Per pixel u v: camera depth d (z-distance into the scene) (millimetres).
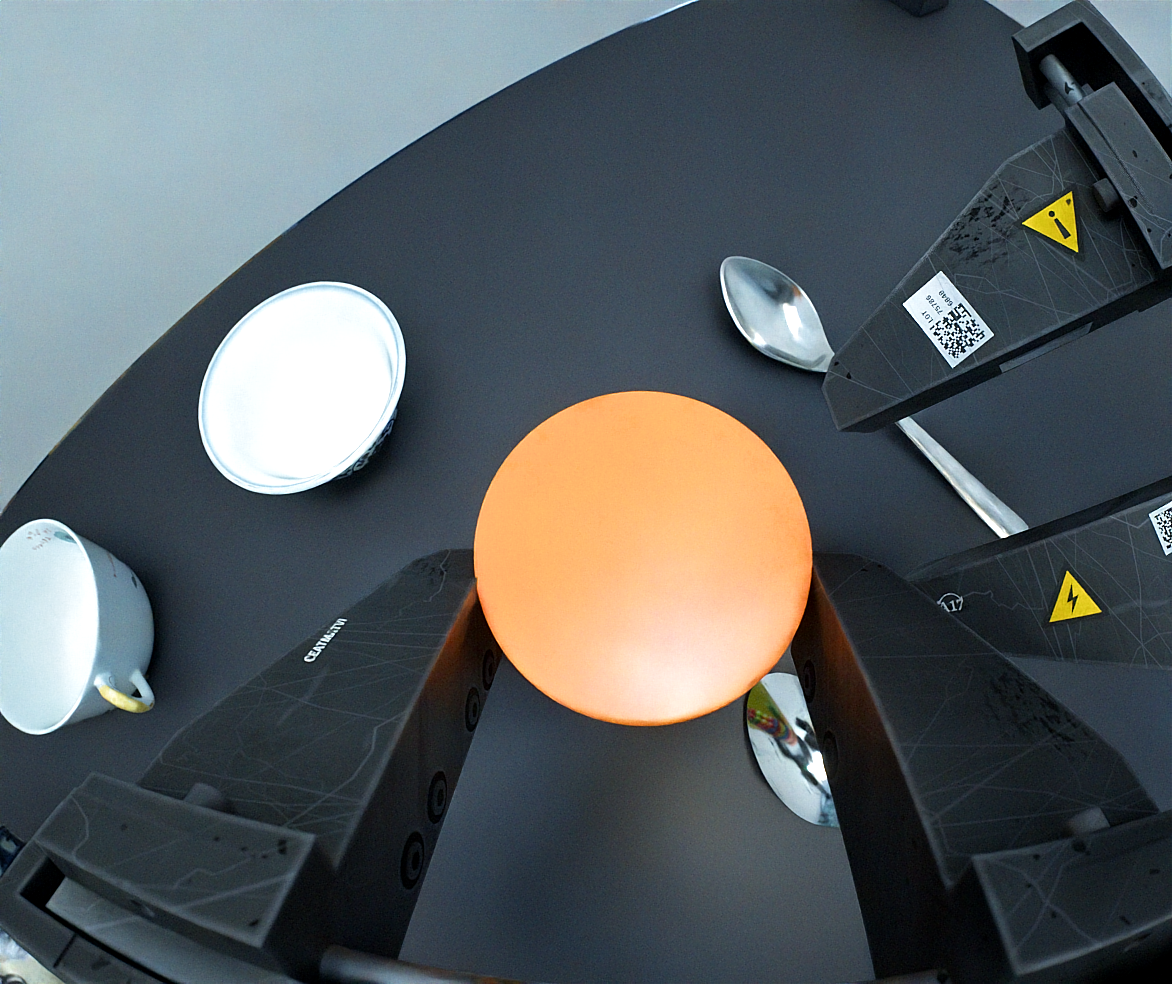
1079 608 83
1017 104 317
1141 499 78
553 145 297
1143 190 63
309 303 216
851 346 112
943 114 308
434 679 82
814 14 341
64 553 209
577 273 270
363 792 60
